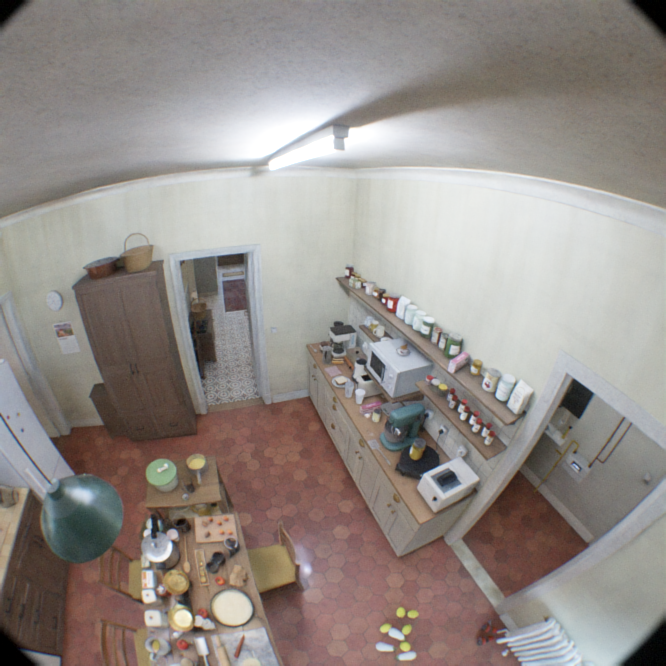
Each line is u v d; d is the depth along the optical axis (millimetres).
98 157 773
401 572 1949
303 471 3055
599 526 1638
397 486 1961
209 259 7273
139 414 2919
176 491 1797
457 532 2042
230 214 2820
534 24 124
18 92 150
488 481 1759
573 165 608
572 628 722
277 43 257
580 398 2084
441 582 1799
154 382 2835
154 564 1282
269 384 3941
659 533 499
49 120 283
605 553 741
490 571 1796
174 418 3120
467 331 1929
